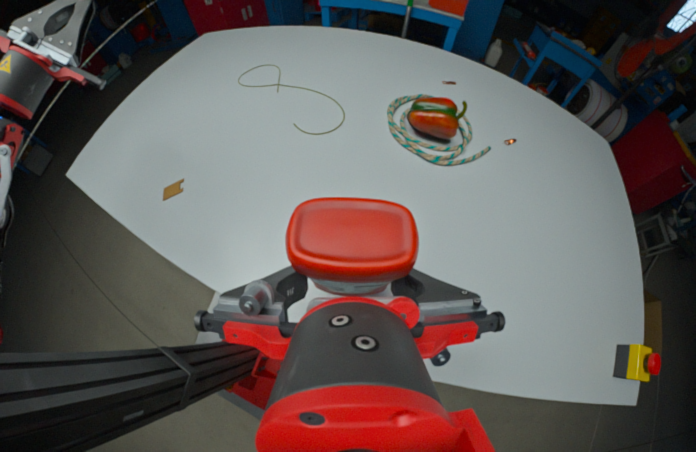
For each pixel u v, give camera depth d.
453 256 0.295
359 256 0.125
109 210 0.316
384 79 0.434
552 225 0.317
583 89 1.016
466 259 0.294
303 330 0.077
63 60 0.076
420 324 0.110
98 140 0.405
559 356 0.238
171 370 0.185
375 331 0.068
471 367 0.243
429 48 0.519
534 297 0.274
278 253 0.293
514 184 0.343
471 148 0.366
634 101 0.935
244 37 0.562
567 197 0.342
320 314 0.082
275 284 0.141
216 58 0.508
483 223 0.314
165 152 0.363
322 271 0.125
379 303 0.091
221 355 0.301
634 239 0.314
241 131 0.373
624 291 0.269
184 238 0.298
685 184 0.590
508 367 0.240
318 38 0.525
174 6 1.575
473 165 0.352
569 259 0.295
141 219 0.309
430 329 0.104
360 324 0.071
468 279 0.284
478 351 0.250
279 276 0.156
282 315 0.114
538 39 0.931
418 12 0.645
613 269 0.287
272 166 0.342
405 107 0.398
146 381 0.132
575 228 0.317
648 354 0.172
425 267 0.290
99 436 0.071
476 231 0.309
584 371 0.224
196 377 0.209
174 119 0.401
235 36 0.575
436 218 0.314
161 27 2.610
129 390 0.107
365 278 0.131
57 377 0.060
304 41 0.518
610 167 0.397
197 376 0.211
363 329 0.068
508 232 0.310
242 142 0.362
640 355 0.175
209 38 0.598
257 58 0.485
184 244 0.294
